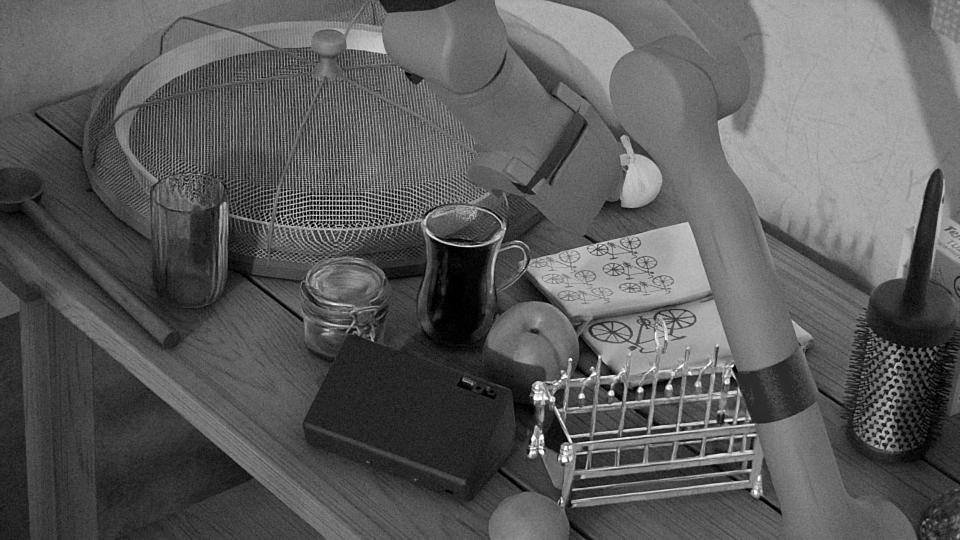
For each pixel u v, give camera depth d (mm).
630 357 1915
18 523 2780
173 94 2297
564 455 1897
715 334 2141
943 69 2107
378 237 2220
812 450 1680
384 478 1966
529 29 2524
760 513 1959
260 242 2182
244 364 2082
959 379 2062
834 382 2115
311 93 2448
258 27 2508
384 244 2229
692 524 1942
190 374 2065
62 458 2396
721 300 1671
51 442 2378
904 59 2139
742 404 1973
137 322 2124
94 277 2157
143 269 2192
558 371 2024
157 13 2573
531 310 2035
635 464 1980
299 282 2192
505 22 2551
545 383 1961
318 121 2403
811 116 2249
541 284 2182
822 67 2219
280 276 2190
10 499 2755
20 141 2362
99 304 2142
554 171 1920
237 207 2264
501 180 1924
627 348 2121
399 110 2286
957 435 2062
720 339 2134
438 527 1919
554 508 1867
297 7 2699
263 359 2090
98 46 2542
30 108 2521
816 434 1682
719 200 1648
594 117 1928
